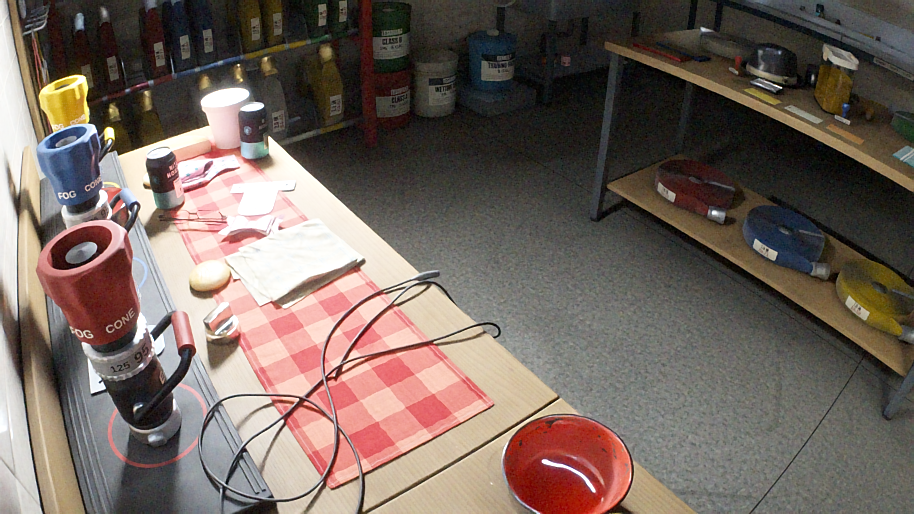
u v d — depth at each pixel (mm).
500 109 3496
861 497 1329
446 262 2291
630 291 2154
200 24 2259
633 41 2128
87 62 2010
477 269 2257
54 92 789
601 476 527
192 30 2434
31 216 812
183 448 541
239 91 1150
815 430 1567
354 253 852
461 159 3003
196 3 2227
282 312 750
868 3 2963
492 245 2387
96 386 593
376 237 896
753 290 2154
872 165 1391
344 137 3221
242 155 1101
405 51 3096
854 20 3097
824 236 2160
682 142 2706
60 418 543
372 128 3049
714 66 1939
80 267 407
